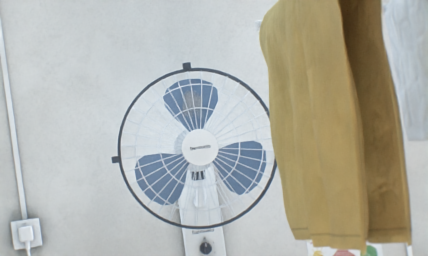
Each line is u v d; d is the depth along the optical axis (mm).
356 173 2007
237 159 3296
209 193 3540
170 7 3604
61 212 3536
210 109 3301
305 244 3578
